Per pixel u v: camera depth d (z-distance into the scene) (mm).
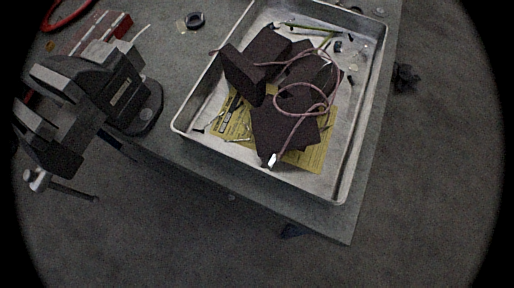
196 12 519
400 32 1757
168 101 438
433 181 1283
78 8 586
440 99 1502
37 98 1625
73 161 320
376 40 475
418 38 1733
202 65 470
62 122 311
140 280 1130
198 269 1150
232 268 1150
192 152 396
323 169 374
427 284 1074
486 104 1486
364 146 392
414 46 1697
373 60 452
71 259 1165
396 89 1537
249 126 407
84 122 329
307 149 388
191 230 1225
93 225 1241
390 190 1275
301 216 351
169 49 491
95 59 318
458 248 1129
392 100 1503
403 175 1305
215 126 409
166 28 519
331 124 404
